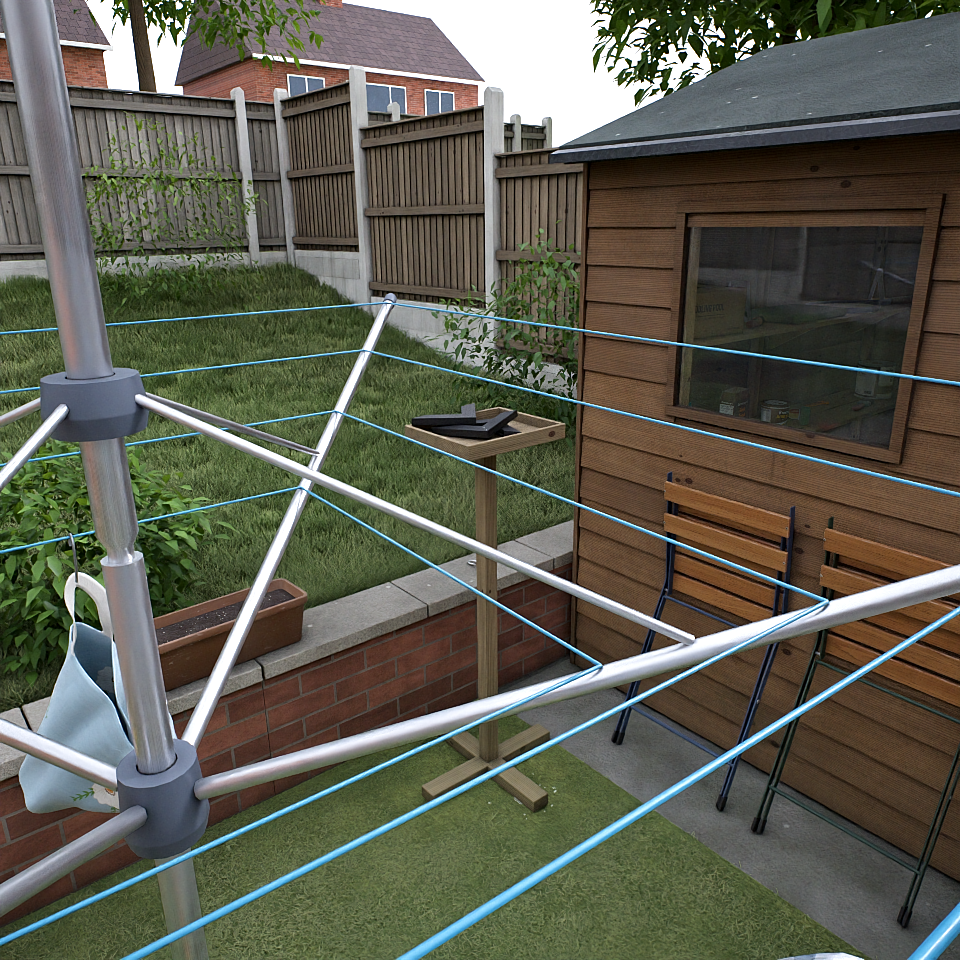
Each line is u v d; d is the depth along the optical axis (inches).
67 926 76.62
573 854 11.84
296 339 264.97
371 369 251.33
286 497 153.24
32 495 94.33
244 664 87.72
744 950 73.16
